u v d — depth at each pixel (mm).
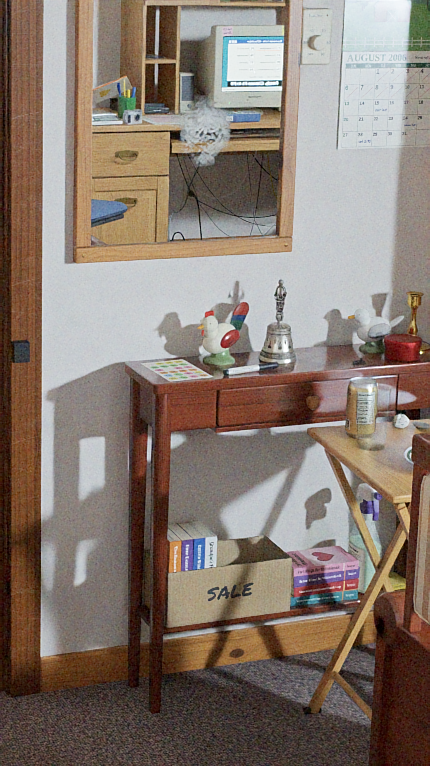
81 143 3693
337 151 3955
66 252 3770
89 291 3815
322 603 4058
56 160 3707
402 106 3982
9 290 3740
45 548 3938
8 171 3673
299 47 3826
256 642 4205
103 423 3911
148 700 3998
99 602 4027
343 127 3939
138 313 3873
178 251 3844
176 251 3842
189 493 4042
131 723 3886
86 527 3964
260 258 3952
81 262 3764
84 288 3808
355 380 3772
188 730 3863
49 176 3710
